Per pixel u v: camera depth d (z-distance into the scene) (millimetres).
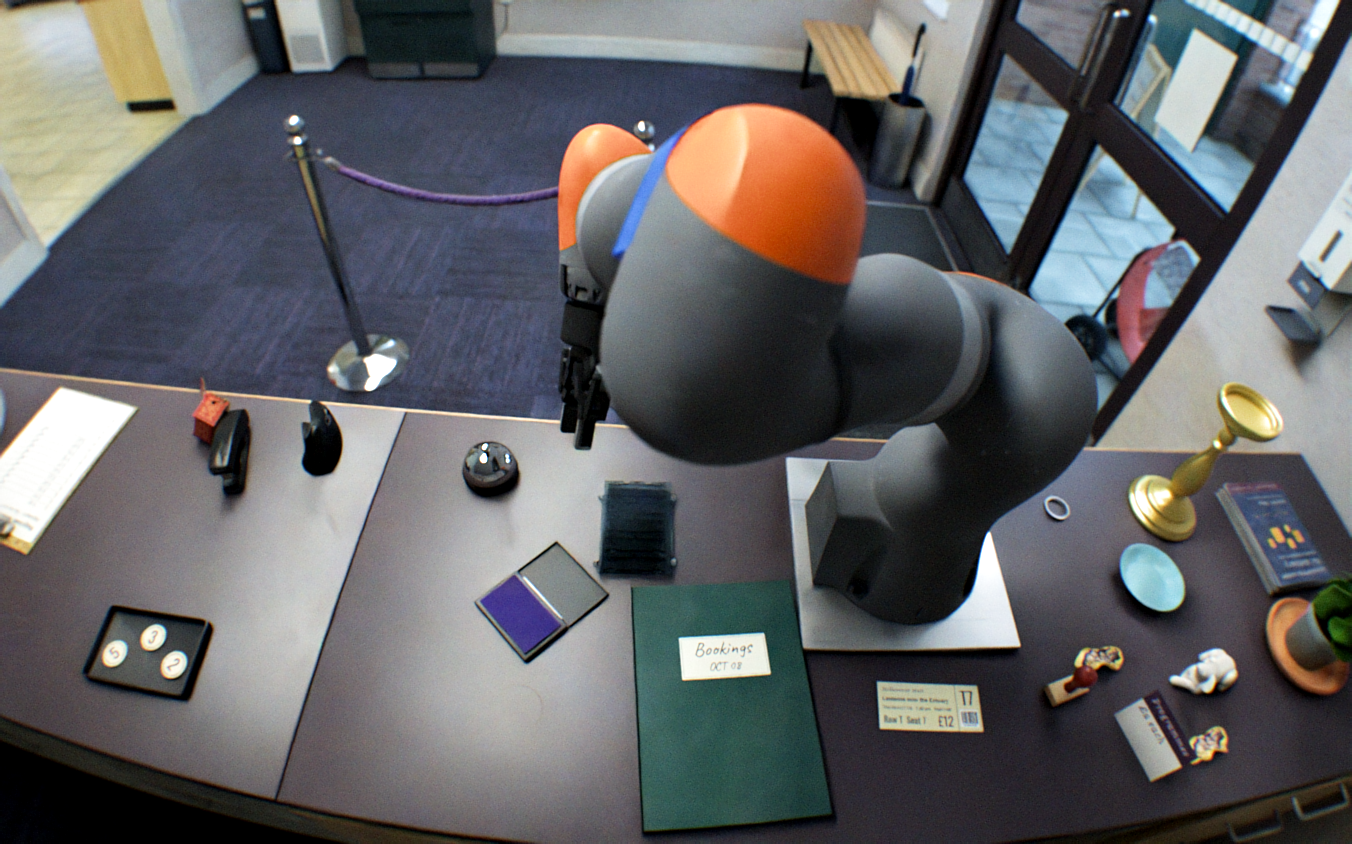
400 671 774
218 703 714
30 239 2679
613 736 736
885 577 814
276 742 691
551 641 817
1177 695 757
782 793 677
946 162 3228
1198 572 898
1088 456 1070
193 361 2346
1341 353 1014
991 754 719
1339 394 1014
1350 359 991
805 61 4340
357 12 3933
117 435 998
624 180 497
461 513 950
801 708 750
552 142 3686
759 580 896
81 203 3175
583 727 742
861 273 485
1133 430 1682
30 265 2696
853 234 360
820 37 3990
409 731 722
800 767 699
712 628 824
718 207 343
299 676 754
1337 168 1017
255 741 688
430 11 3937
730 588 866
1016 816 662
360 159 3504
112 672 716
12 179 3403
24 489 894
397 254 2877
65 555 828
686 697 757
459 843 671
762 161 341
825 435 444
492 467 960
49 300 2569
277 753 682
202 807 1194
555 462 1025
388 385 2316
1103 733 728
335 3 4315
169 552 857
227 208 3130
